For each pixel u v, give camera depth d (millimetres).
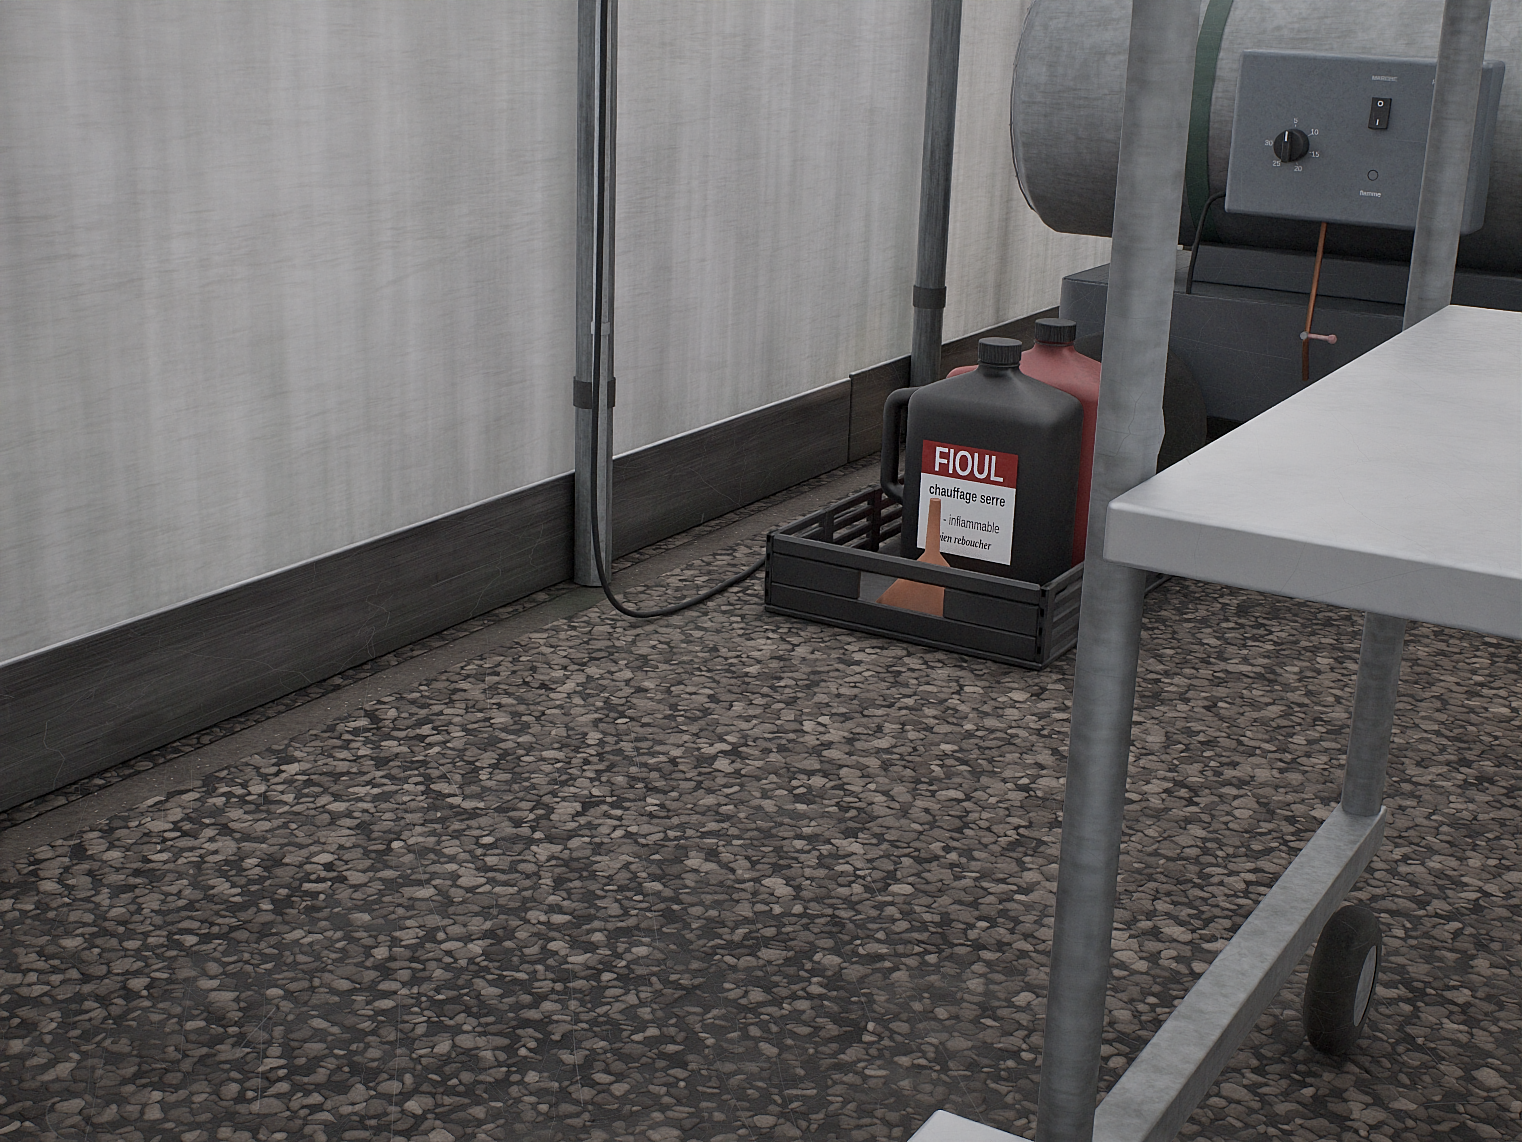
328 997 1364
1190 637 2160
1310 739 1885
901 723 1888
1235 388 2570
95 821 1623
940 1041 1336
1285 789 1768
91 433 1643
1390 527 727
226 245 1735
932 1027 1353
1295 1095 1287
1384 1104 1280
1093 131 2620
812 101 2570
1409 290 1249
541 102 2082
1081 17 2619
